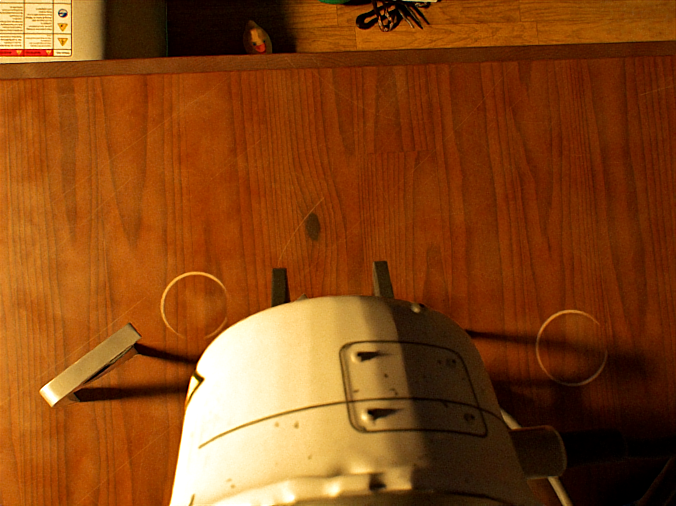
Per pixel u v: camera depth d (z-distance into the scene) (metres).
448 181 0.528
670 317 0.540
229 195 0.507
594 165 0.543
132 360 0.489
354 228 0.516
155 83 0.508
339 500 0.076
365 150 0.522
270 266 0.506
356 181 0.519
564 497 0.216
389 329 0.118
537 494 0.515
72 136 0.497
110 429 0.483
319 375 0.108
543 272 0.530
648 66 0.556
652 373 0.534
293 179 0.514
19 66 0.524
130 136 0.502
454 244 0.524
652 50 0.588
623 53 0.585
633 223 0.543
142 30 1.043
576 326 0.530
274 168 0.513
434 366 0.114
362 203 0.518
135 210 0.498
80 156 0.497
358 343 0.114
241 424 0.104
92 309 0.489
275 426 0.101
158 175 0.502
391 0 1.265
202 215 0.503
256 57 0.547
